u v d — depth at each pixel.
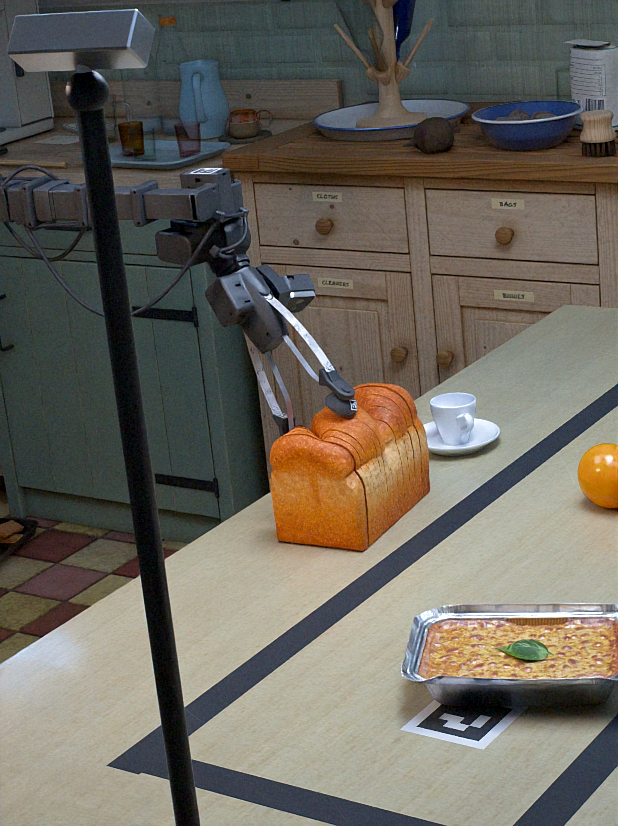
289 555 2.107
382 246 3.533
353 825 1.540
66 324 4.011
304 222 3.617
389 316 3.579
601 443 2.355
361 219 3.539
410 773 1.613
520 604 1.819
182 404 3.900
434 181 3.420
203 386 3.852
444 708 1.720
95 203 1.143
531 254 3.357
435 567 2.034
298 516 2.115
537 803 1.544
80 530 4.196
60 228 3.865
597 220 3.260
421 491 2.225
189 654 1.885
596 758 1.605
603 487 2.109
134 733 1.734
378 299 3.591
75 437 4.113
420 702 1.737
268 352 2.198
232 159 3.619
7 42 4.209
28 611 3.789
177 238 2.148
